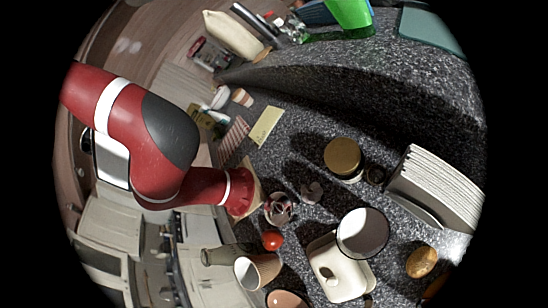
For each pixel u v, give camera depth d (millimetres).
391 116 180
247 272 259
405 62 71
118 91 85
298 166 374
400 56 76
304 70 222
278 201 298
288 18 179
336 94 282
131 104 105
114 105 83
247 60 465
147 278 649
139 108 116
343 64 139
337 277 143
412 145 85
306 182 338
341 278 138
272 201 294
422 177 68
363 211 128
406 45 66
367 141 256
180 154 179
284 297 200
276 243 277
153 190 173
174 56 1400
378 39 100
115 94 81
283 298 199
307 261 243
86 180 591
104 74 57
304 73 233
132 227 964
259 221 396
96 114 63
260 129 557
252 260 231
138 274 588
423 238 90
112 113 84
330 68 164
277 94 583
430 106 62
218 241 1728
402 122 161
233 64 731
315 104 406
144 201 176
